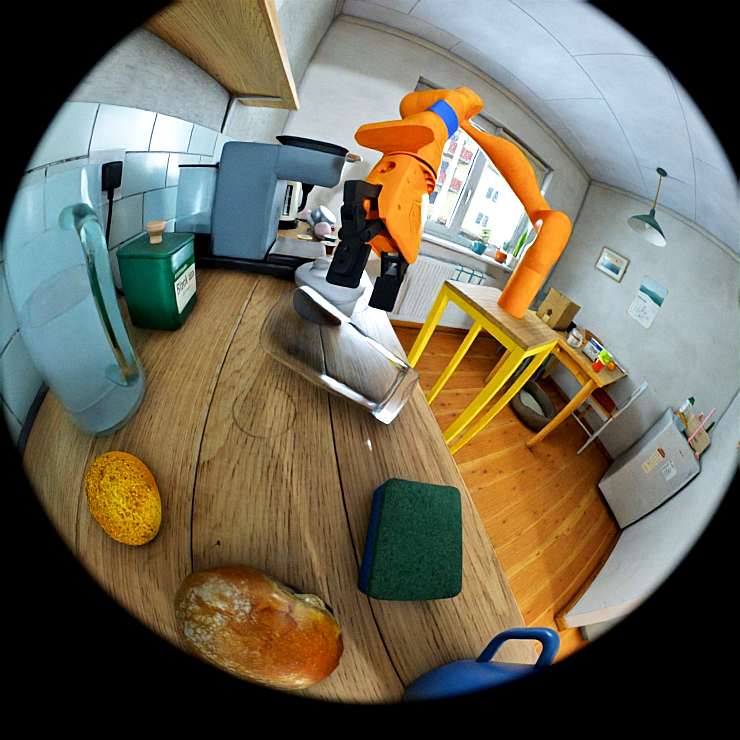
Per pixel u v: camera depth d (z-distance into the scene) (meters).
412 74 0.917
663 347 0.953
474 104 0.329
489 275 2.102
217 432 0.151
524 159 0.406
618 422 1.272
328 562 0.096
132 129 0.104
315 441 0.182
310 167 0.303
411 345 1.975
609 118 0.545
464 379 1.785
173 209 0.325
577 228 1.906
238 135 0.503
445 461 0.199
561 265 2.159
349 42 0.684
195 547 0.066
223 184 0.276
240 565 0.072
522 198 0.490
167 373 0.169
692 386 0.571
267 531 0.103
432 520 0.119
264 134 0.745
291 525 0.113
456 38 0.591
